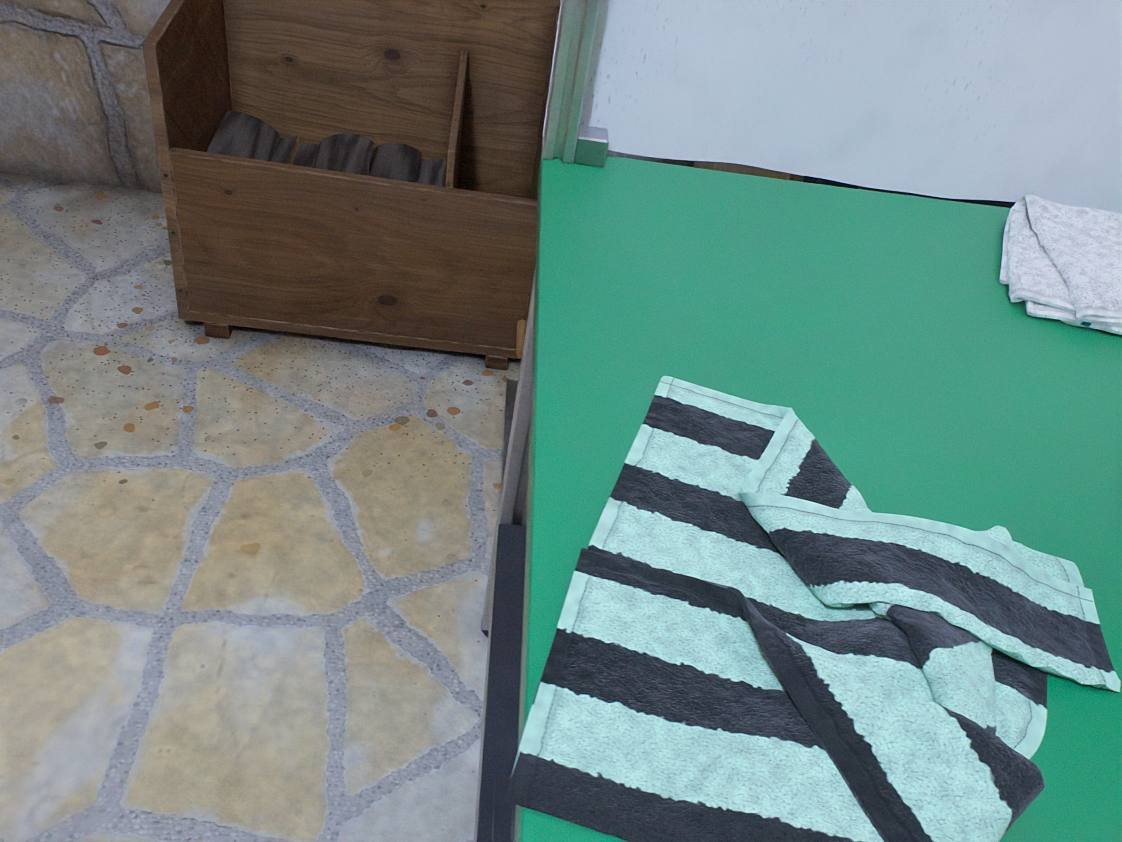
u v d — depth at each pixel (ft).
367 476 5.387
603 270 2.857
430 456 5.568
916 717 1.732
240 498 5.148
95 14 6.267
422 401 5.888
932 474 2.426
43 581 4.633
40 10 6.253
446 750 4.314
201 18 5.650
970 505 2.366
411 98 6.459
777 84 3.280
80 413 5.410
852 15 3.132
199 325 6.073
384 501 5.276
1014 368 2.804
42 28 6.315
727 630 1.956
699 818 1.650
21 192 6.759
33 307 5.961
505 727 3.546
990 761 1.692
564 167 3.254
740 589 2.052
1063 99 3.314
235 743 4.202
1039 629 2.061
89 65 6.454
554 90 3.120
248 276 5.740
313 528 5.074
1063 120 3.362
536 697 1.782
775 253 3.066
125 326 5.966
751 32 3.167
